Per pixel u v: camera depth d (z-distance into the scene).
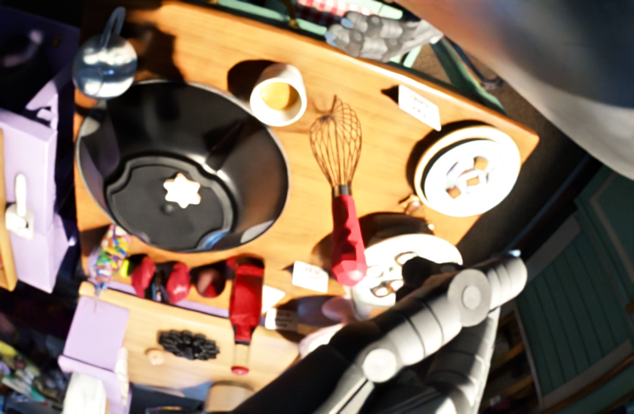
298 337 0.937
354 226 0.382
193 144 0.522
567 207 1.741
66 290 2.209
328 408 0.121
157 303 0.864
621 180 1.335
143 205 0.572
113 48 0.428
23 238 0.695
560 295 1.606
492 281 0.163
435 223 0.714
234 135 0.549
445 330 0.149
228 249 0.740
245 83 0.528
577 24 0.088
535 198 1.729
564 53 0.102
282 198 0.653
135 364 1.057
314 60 0.508
